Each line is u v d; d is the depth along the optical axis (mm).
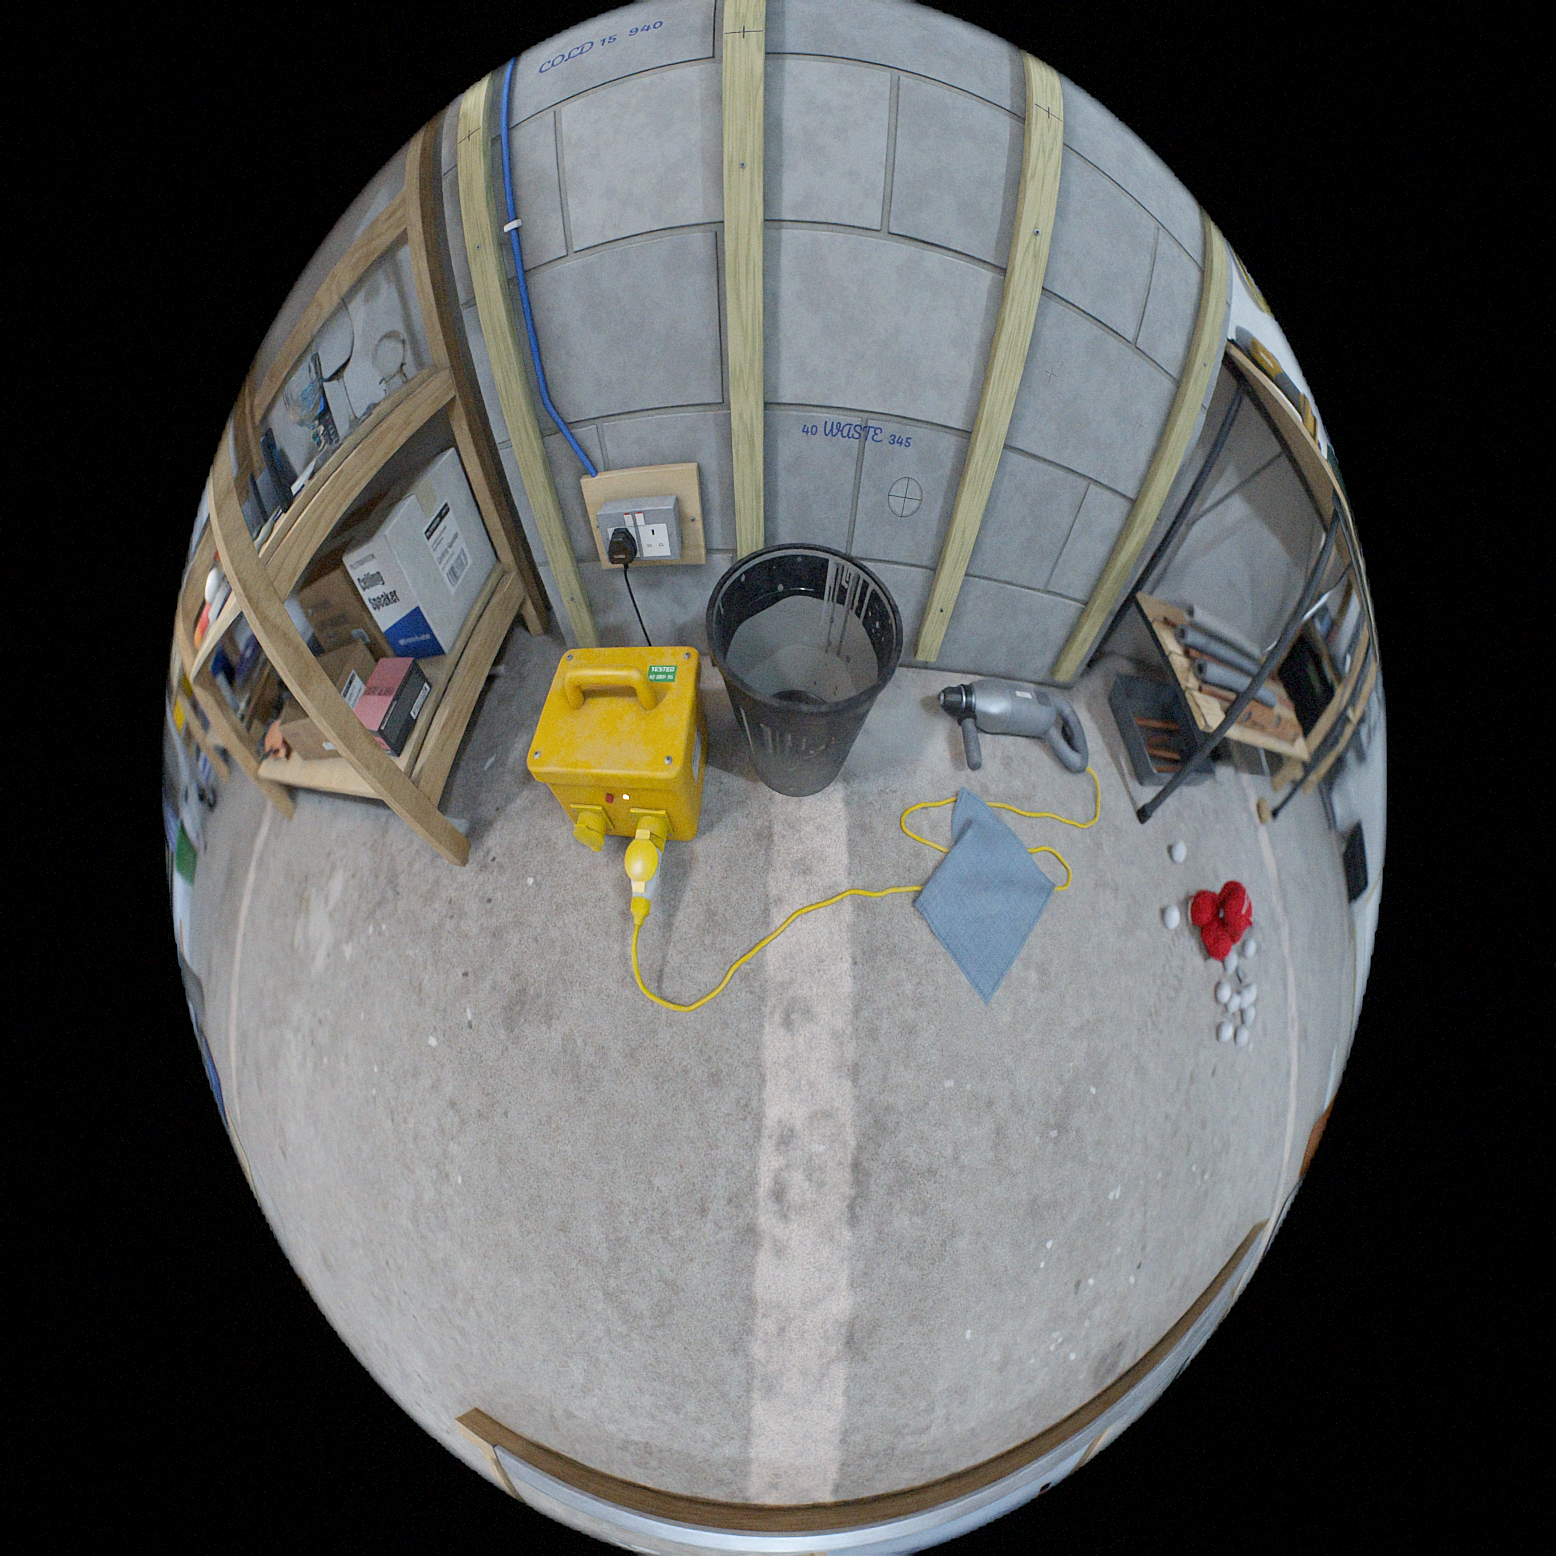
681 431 561
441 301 369
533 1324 342
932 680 906
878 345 454
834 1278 424
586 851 712
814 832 738
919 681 903
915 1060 567
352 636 592
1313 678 555
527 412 486
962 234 316
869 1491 203
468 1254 374
